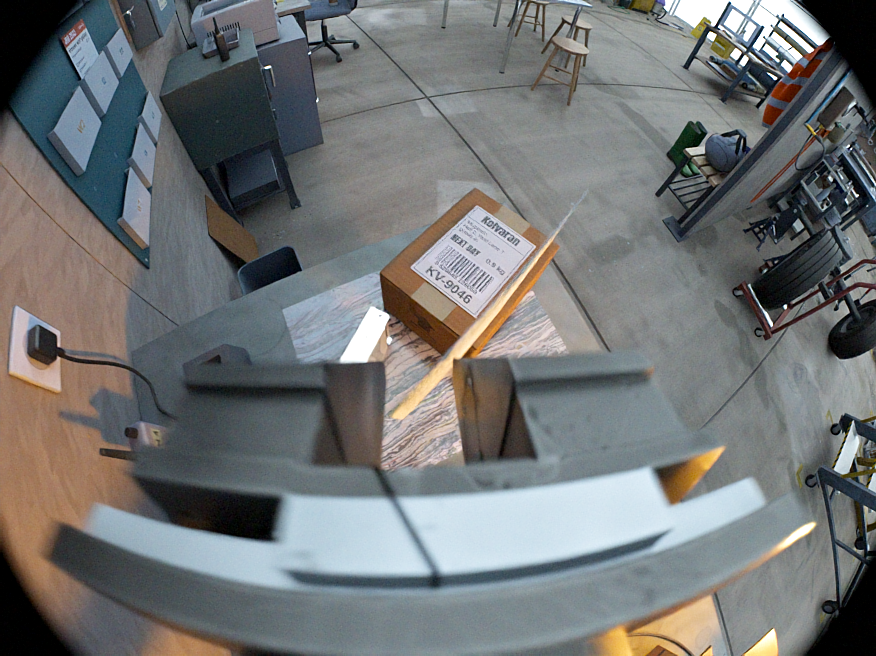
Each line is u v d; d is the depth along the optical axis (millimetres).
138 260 552
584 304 1597
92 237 391
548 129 2078
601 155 2045
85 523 212
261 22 1031
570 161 1972
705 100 2907
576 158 1992
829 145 1591
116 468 311
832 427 1461
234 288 1275
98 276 396
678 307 1660
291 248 1251
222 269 1182
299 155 1792
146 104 623
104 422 323
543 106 2189
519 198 1797
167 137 836
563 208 1807
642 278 1697
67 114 277
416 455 445
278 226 1602
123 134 517
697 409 1457
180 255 798
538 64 2479
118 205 485
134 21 474
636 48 3180
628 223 1833
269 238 1573
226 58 840
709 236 1914
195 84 819
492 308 168
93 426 297
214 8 997
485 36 2622
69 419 255
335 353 483
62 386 259
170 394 434
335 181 1732
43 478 179
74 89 294
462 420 115
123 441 350
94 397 319
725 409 1470
